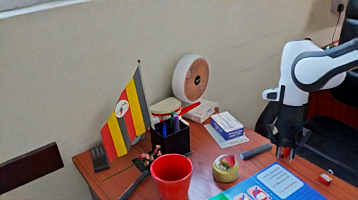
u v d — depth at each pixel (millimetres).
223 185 791
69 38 791
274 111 1269
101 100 933
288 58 781
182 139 871
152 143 902
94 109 928
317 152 1208
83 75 861
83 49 831
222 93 1323
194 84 1058
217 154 910
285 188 764
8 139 777
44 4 778
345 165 1118
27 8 743
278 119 842
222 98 1336
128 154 925
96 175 842
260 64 1434
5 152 784
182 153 896
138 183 787
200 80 1086
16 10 732
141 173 845
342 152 1189
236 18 1199
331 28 1820
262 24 1327
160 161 766
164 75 1065
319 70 641
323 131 1329
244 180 803
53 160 877
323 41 1806
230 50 1249
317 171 817
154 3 925
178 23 1017
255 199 740
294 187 764
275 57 1500
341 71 617
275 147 927
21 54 722
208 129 1031
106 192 781
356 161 1128
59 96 835
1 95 724
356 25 1240
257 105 1557
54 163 882
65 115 869
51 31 752
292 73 695
